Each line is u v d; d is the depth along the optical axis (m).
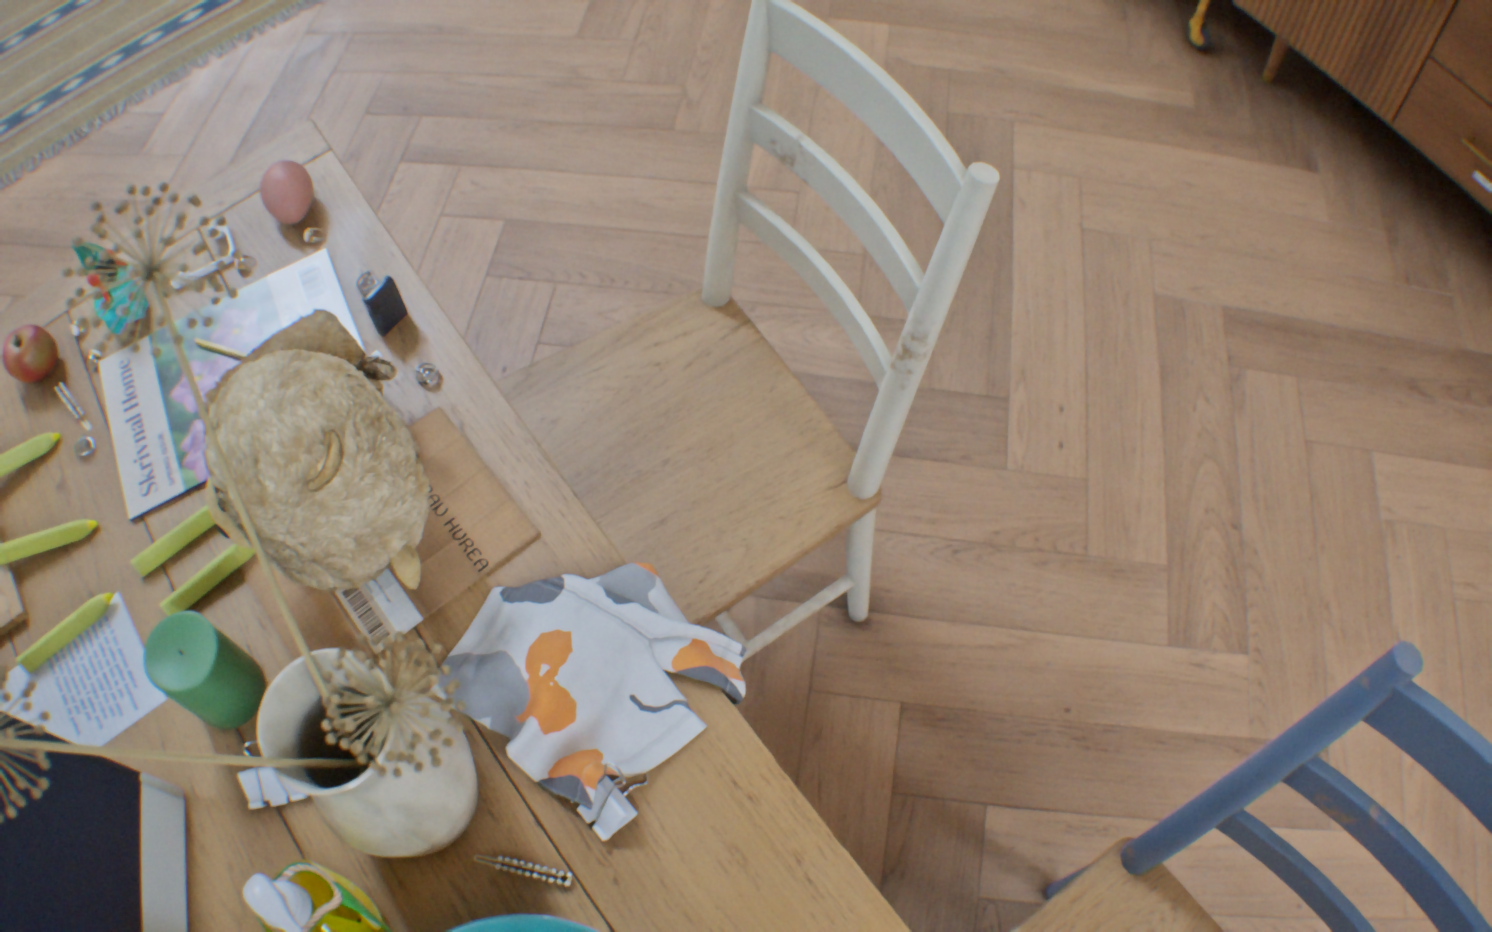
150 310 1.070
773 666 1.660
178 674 0.776
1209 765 1.566
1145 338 1.946
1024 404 1.879
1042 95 2.259
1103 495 1.792
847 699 1.633
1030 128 2.208
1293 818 1.518
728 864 0.804
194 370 1.023
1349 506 1.774
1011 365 1.918
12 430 1.001
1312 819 1.515
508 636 0.879
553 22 2.394
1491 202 1.860
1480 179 1.855
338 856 0.804
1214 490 1.794
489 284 2.021
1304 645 1.654
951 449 1.838
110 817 0.713
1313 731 0.773
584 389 1.361
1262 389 1.892
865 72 0.994
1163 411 1.870
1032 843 1.520
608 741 0.849
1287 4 2.038
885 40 2.344
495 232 2.083
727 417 1.339
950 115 2.225
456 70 2.323
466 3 2.444
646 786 0.834
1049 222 2.080
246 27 2.444
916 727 1.610
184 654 0.786
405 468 0.826
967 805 1.551
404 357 1.031
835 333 1.954
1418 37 1.806
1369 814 0.781
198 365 1.026
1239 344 1.940
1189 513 1.773
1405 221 2.101
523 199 2.123
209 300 1.073
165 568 0.931
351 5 2.466
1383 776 1.541
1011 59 2.316
